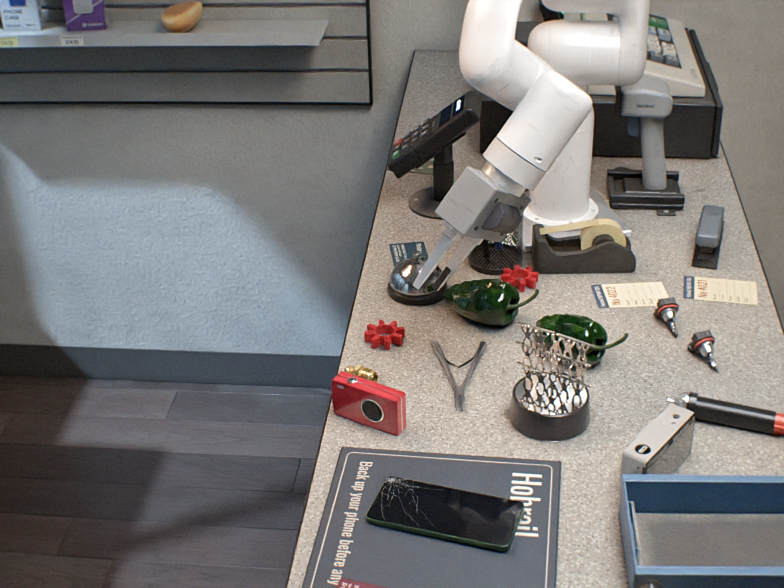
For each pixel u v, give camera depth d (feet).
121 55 8.686
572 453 4.572
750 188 8.807
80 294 9.911
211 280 9.707
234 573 8.271
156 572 8.293
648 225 6.136
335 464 4.558
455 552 4.112
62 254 9.721
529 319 5.399
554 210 6.016
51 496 9.015
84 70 8.812
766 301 5.471
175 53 8.638
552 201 5.994
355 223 9.300
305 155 9.036
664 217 6.207
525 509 4.291
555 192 5.963
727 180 6.564
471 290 5.342
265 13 8.413
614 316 5.400
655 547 4.085
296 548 4.169
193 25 8.232
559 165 5.882
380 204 6.420
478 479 4.442
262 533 8.618
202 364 10.148
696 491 4.180
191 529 8.670
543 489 4.382
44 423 9.814
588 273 5.735
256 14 8.423
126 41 8.072
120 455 9.431
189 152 9.119
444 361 5.094
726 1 8.094
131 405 10.006
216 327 9.945
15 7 8.333
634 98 6.014
